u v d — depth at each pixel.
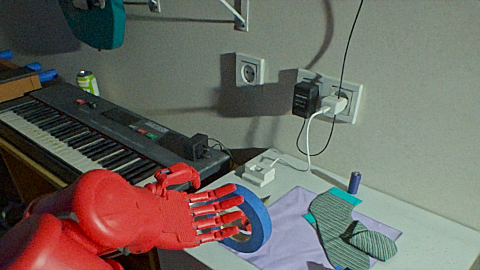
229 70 0.983
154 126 1.096
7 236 0.330
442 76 0.666
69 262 0.316
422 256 0.703
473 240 0.734
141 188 0.431
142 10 1.089
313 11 0.761
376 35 0.705
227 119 1.077
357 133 0.829
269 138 1.006
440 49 0.648
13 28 1.701
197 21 0.973
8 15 1.670
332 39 0.764
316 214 0.788
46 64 1.659
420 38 0.660
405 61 0.694
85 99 1.247
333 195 0.842
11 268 0.286
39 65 1.576
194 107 1.146
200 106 1.126
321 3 0.743
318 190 0.862
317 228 0.759
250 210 0.630
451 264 0.687
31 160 1.130
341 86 0.789
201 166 0.932
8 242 0.319
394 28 0.679
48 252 0.296
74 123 1.130
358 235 0.721
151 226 0.411
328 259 0.697
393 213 0.798
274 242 0.733
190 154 0.936
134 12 1.116
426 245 0.724
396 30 0.679
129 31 1.173
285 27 0.819
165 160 0.955
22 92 1.333
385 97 0.750
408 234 0.748
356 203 0.820
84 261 0.329
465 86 0.650
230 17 0.900
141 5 1.081
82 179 0.343
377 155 0.823
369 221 0.778
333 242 0.725
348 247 0.717
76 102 1.229
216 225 0.553
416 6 0.641
